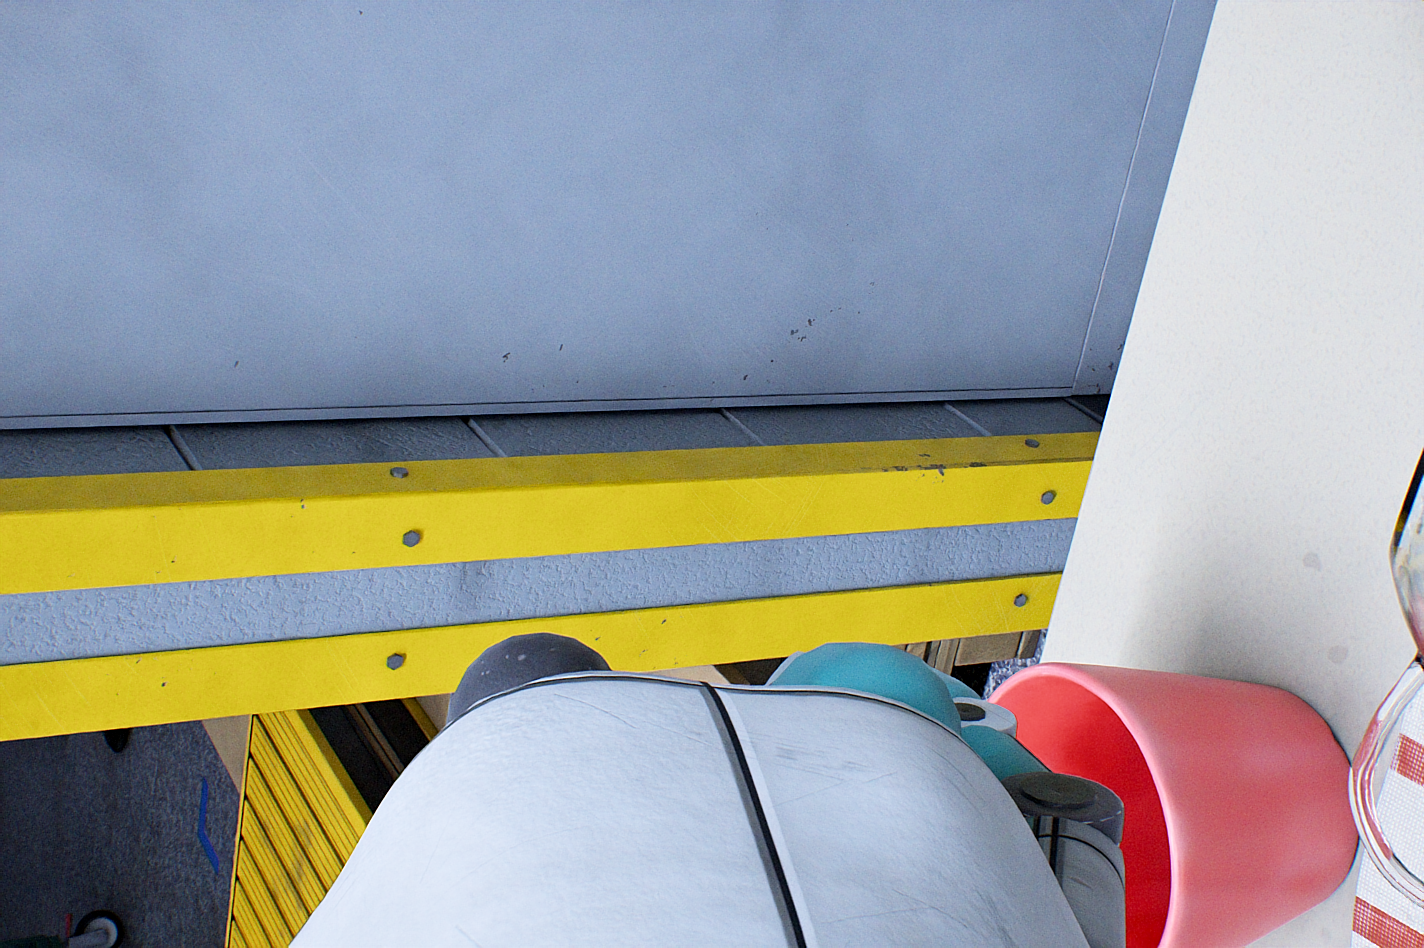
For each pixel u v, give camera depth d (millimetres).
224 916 4381
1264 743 632
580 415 1524
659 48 1414
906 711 168
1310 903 651
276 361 1368
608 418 1529
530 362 1468
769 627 1530
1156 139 1680
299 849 2087
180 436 1354
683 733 159
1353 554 652
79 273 1276
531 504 1375
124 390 1323
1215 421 703
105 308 1294
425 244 1387
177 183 1283
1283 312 674
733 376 1565
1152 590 734
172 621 1280
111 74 1234
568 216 1434
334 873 1992
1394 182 632
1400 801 637
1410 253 627
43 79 1216
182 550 1259
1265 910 625
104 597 1250
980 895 152
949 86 1552
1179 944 598
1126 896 685
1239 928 619
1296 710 658
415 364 1422
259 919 2228
